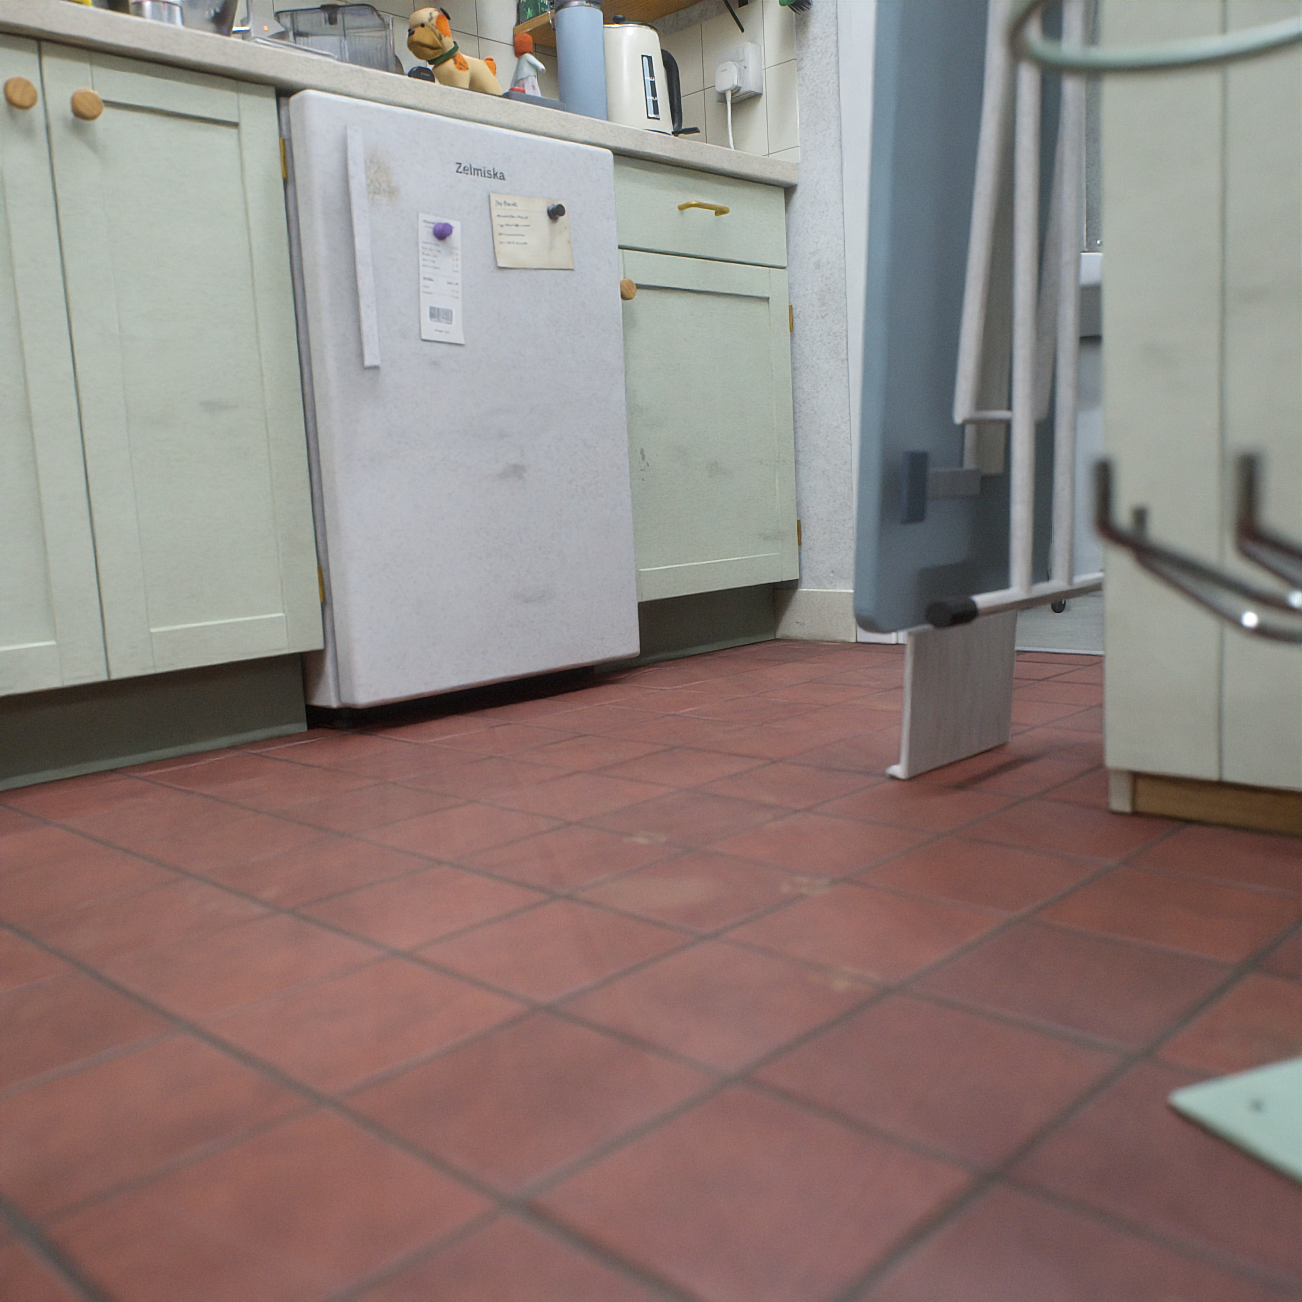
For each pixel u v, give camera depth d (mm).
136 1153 658
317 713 1984
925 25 1188
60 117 1476
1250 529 443
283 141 1670
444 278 1796
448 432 1818
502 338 1878
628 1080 708
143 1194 616
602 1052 744
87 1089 734
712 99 2522
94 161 1506
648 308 2181
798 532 2494
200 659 1635
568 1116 671
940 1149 620
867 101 2268
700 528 2306
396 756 1617
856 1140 631
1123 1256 528
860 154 2292
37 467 1481
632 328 2157
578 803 1331
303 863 1164
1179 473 1081
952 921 927
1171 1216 553
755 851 1126
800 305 2449
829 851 1115
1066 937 885
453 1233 573
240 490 1668
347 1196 605
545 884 1064
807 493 2497
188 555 1623
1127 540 515
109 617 1549
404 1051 759
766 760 1486
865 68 2262
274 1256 560
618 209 2109
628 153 2107
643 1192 594
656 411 2209
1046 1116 645
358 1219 585
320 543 1755
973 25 1244
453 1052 754
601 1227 568
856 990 814
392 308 1740
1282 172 995
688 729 1695
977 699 1435
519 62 2072
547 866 1115
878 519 1249
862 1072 702
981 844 1112
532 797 1366
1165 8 1039
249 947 951
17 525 1474
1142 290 1082
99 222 1514
